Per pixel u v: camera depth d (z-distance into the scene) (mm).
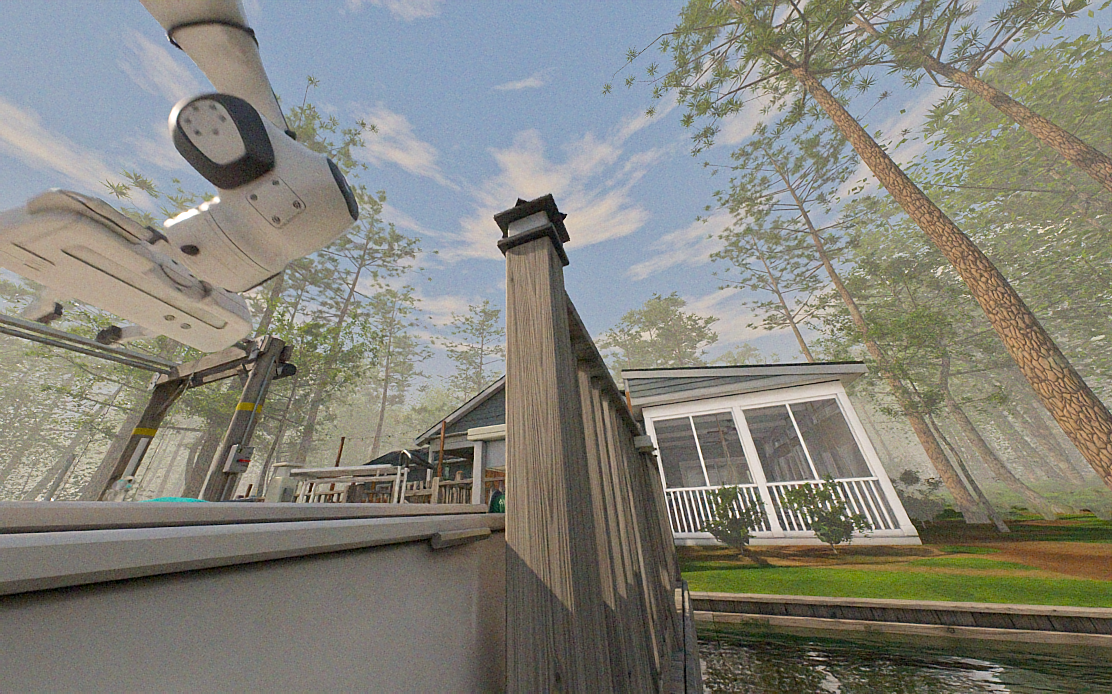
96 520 170
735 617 3409
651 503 1699
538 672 324
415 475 16918
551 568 358
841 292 11679
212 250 331
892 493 5506
